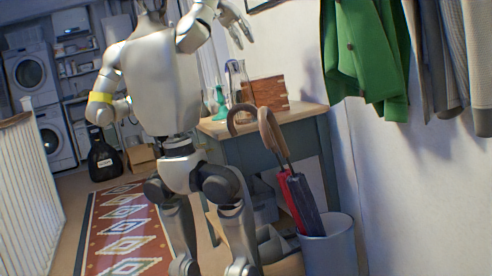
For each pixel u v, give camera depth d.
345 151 1.403
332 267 1.232
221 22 1.379
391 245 1.256
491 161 0.793
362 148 1.291
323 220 1.383
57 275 2.299
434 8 0.665
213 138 1.452
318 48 1.396
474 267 0.903
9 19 4.656
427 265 1.091
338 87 1.032
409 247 1.161
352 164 1.378
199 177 1.207
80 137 5.548
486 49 0.600
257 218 1.953
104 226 2.991
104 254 2.491
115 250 2.525
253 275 1.263
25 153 2.653
